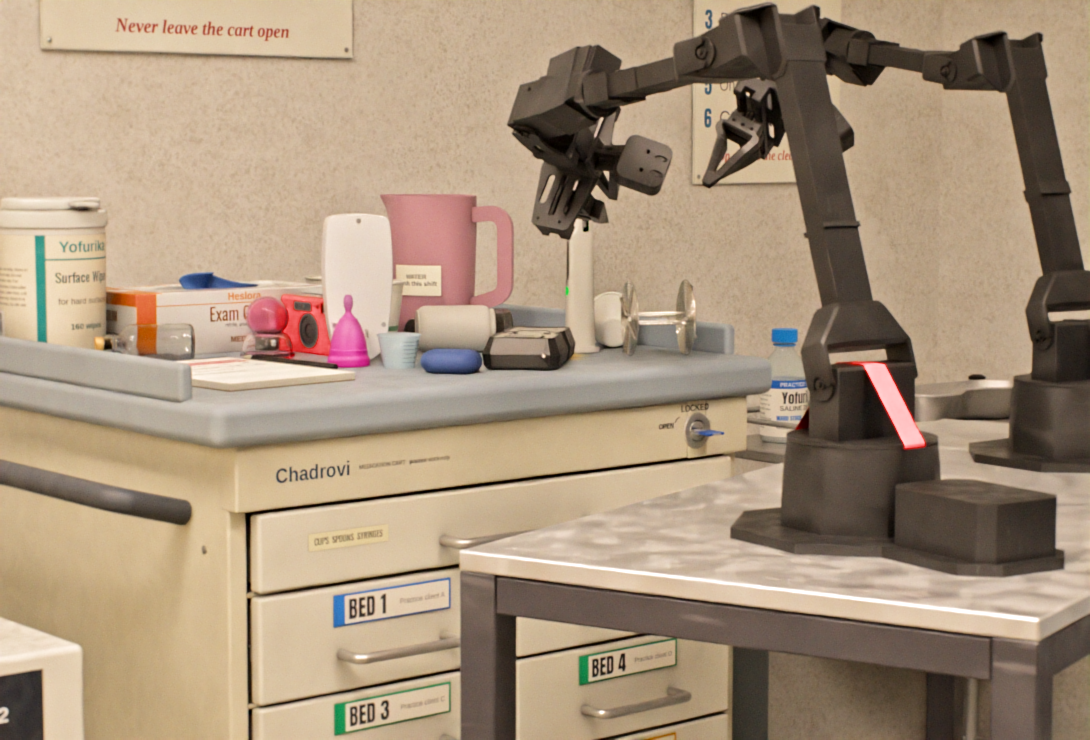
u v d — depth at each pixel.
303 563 2.045
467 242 2.636
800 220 3.304
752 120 2.565
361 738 2.104
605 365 2.316
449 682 2.166
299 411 2.012
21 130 2.483
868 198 3.397
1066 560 1.732
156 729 2.128
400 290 2.527
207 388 2.088
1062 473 2.184
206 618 2.046
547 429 2.223
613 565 1.706
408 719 2.137
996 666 1.538
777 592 1.621
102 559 2.186
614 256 3.071
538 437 2.216
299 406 2.013
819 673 3.410
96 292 2.353
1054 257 2.267
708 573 1.676
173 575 2.086
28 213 2.309
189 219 2.631
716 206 3.190
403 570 2.121
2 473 2.147
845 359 3.392
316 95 2.733
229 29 2.638
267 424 1.991
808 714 3.402
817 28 1.876
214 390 2.076
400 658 2.126
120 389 2.081
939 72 2.350
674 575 1.668
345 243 2.329
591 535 1.835
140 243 2.592
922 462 1.790
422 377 2.194
